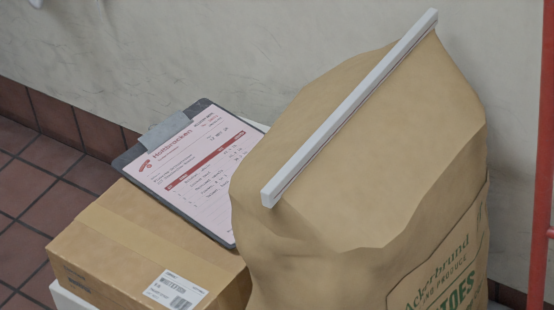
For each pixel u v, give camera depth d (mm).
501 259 2024
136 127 2480
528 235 1942
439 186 1573
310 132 1578
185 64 2230
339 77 1686
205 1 2074
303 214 1478
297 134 1593
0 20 2551
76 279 1922
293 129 1615
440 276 1686
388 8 1812
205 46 2157
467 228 1688
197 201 1929
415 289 1620
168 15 2166
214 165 1989
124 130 2518
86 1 2300
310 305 1567
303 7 1929
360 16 1861
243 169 1599
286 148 1572
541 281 1625
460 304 1783
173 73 2273
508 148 1843
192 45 2179
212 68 2186
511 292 2064
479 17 1708
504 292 2076
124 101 2445
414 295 1625
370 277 1528
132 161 2023
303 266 1541
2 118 2824
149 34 2240
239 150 2010
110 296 1874
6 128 2793
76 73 2492
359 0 1839
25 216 2555
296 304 1587
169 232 1919
